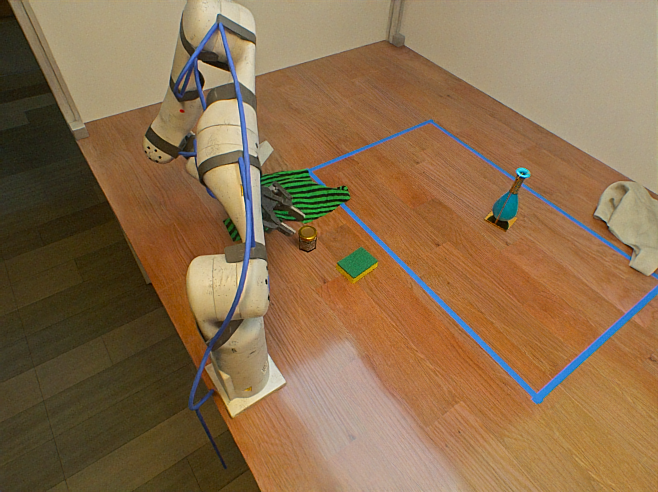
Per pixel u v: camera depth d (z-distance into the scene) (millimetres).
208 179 609
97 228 2078
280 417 772
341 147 1310
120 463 1413
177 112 807
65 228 2068
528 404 811
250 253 562
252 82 660
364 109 1457
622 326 935
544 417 796
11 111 2672
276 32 1505
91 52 1214
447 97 1534
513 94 1475
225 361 670
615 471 742
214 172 598
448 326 913
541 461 746
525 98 1444
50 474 1384
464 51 1566
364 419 777
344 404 793
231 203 597
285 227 944
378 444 750
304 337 879
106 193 1128
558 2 1240
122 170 1190
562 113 1362
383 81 1588
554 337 909
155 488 1371
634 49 1136
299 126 1372
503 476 727
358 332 893
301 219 990
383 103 1487
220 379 758
